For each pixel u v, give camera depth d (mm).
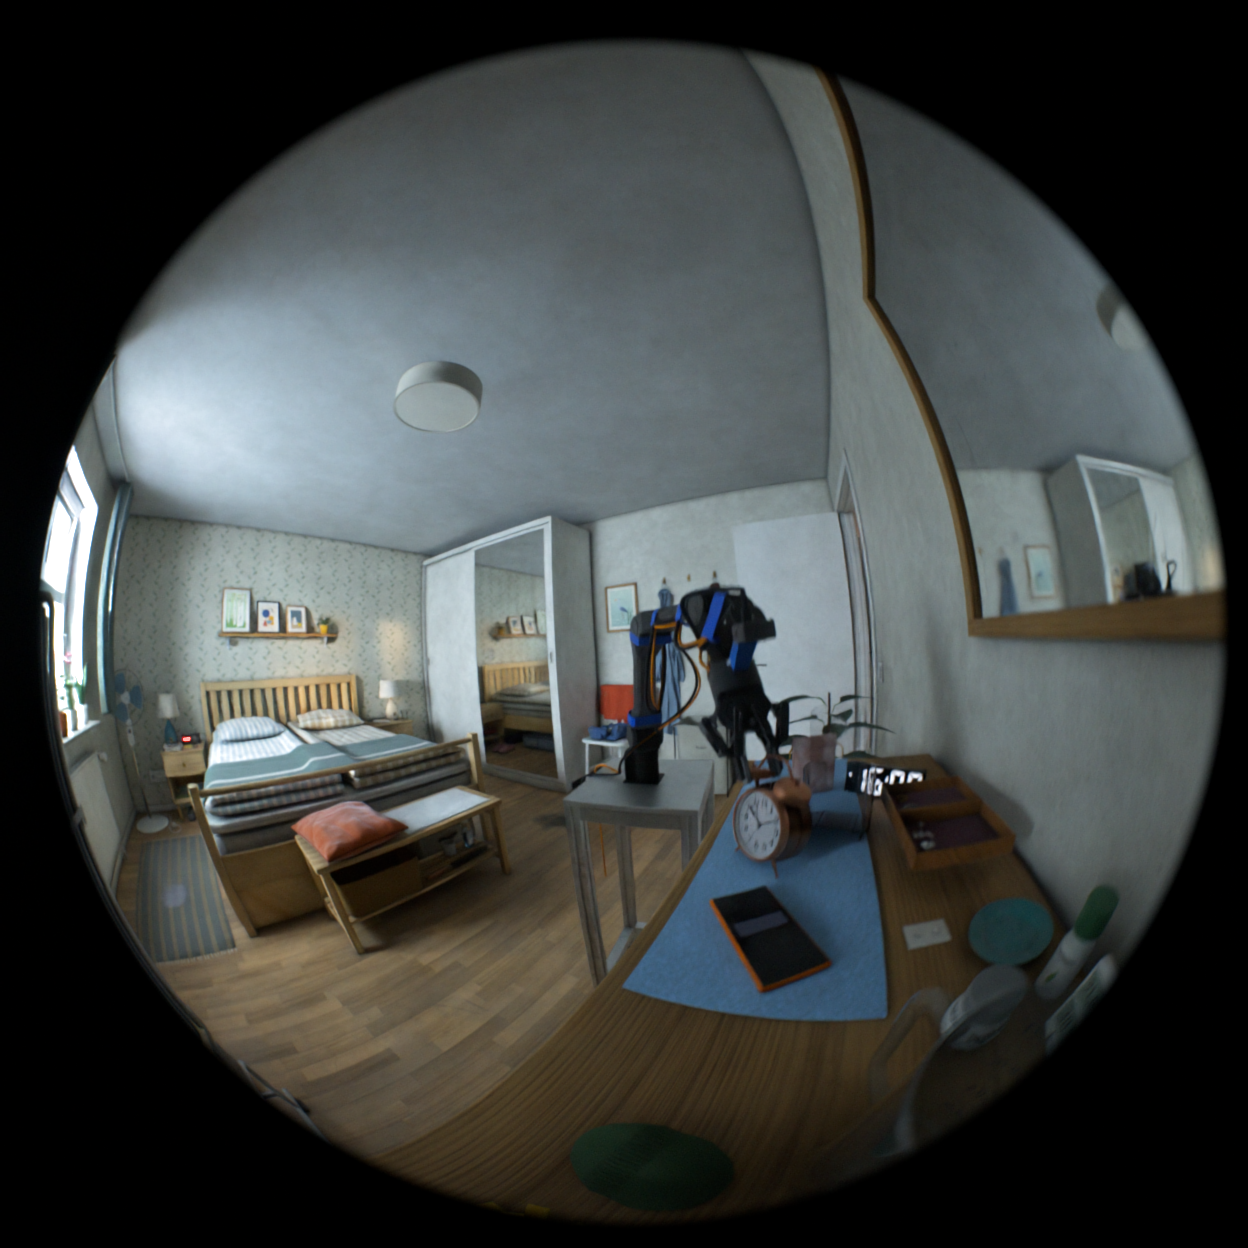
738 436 1948
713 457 2228
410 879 1140
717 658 524
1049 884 139
